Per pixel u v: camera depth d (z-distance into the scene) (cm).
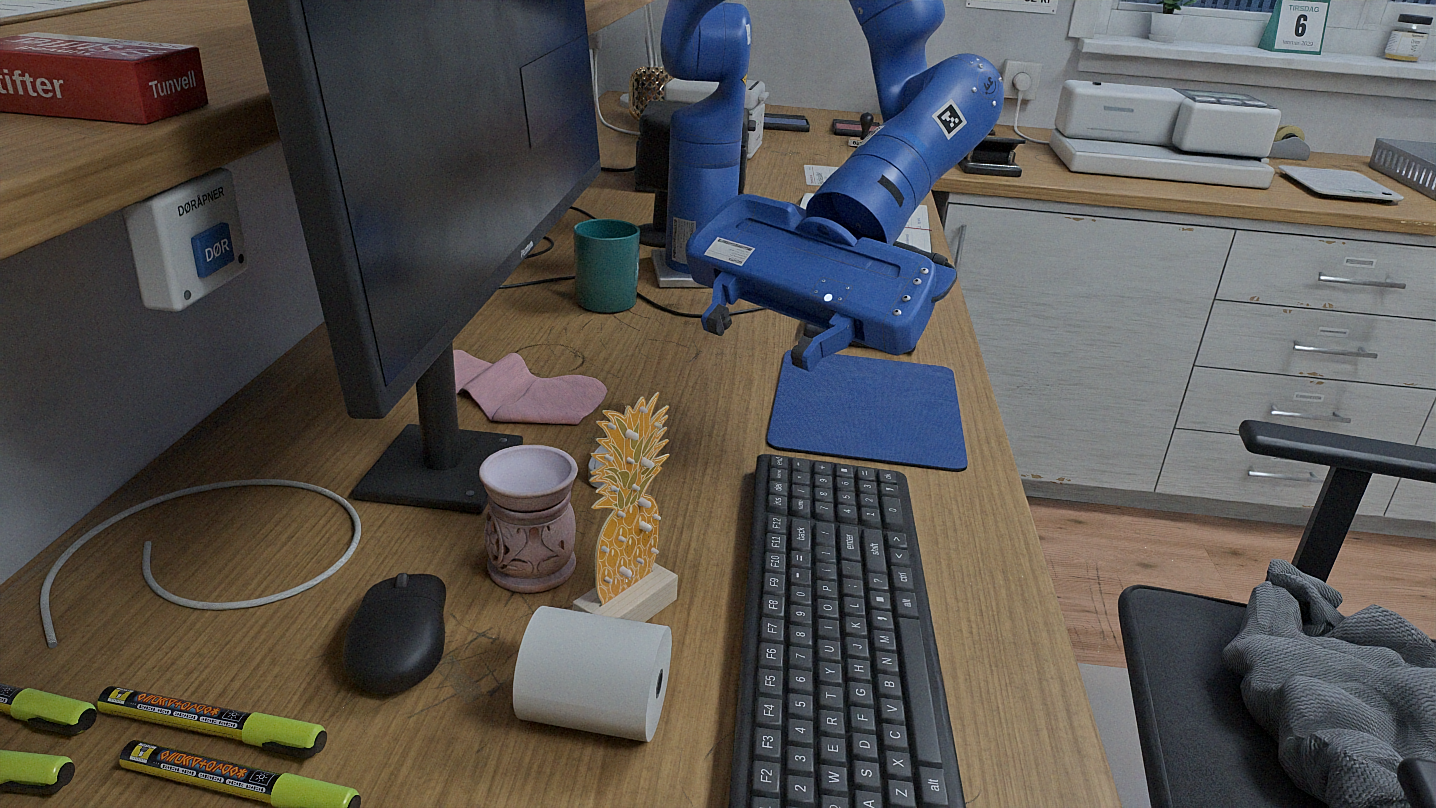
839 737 59.2
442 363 80.1
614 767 58.5
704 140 122.0
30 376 70.4
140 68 47.8
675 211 127.7
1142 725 105.5
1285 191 200.2
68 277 73.0
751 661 64.5
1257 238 192.4
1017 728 63.5
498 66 69.1
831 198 82.5
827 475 85.8
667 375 105.9
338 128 47.1
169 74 49.9
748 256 76.2
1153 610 120.4
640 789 57.2
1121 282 199.1
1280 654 102.1
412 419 93.8
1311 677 101.0
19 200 40.1
